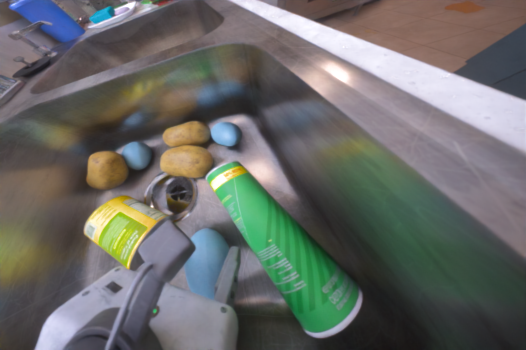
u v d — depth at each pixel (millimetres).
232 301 123
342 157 104
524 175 53
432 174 61
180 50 205
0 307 162
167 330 83
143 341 74
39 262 199
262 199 179
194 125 280
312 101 109
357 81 97
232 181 200
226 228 222
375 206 93
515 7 1113
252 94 251
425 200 63
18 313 169
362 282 144
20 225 199
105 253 244
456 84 83
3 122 221
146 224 200
